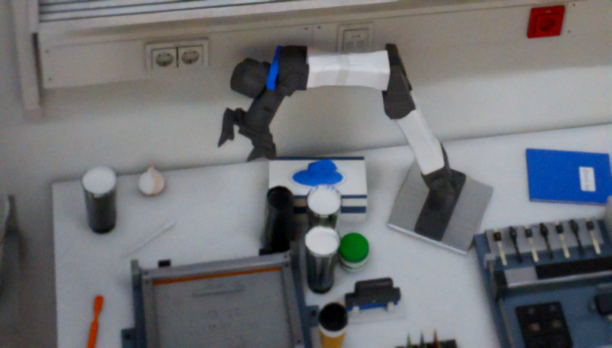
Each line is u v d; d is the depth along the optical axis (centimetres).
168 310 334.6
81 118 350.4
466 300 347.5
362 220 359.9
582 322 342.5
